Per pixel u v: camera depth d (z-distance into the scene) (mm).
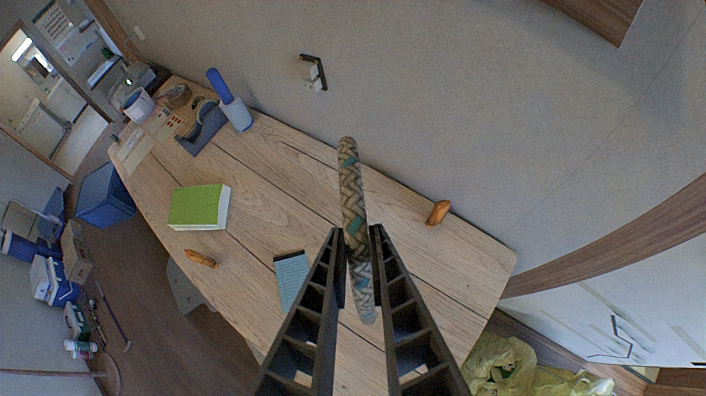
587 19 109
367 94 436
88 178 1512
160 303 1341
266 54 500
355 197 90
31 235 1412
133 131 890
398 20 269
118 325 1280
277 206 637
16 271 941
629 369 699
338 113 547
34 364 609
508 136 310
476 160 397
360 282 94
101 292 1393
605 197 241
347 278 547
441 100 344
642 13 66
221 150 740
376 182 627
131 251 1524
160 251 1489
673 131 102
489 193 441
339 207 614
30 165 1382
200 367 1160
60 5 893
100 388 1040
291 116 700
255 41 476
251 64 572
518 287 670
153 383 1117
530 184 347
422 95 359
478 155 384
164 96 944
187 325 1270
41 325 914
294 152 695
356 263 92
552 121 238
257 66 566
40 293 1033
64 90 2259
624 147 173
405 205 595
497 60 232
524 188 364
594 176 238
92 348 1174
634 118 141
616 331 464
